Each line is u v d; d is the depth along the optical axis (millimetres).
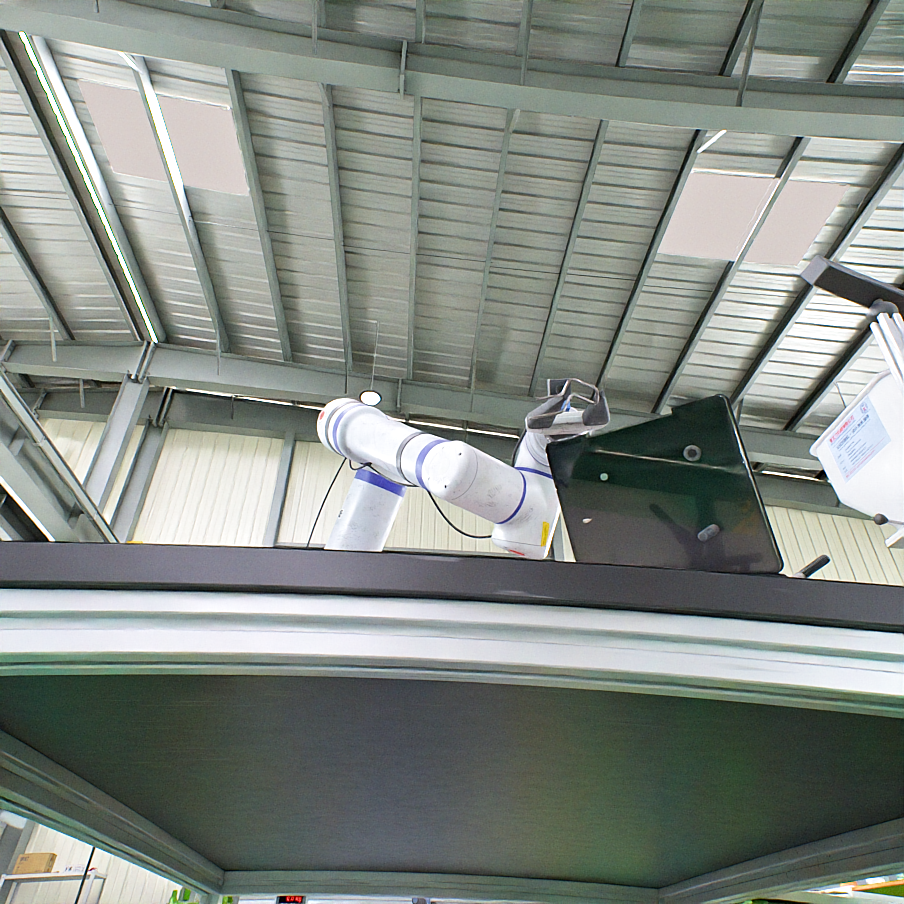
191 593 564
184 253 10294
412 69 7260
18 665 559
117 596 560
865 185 8253
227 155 8885
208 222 9757
